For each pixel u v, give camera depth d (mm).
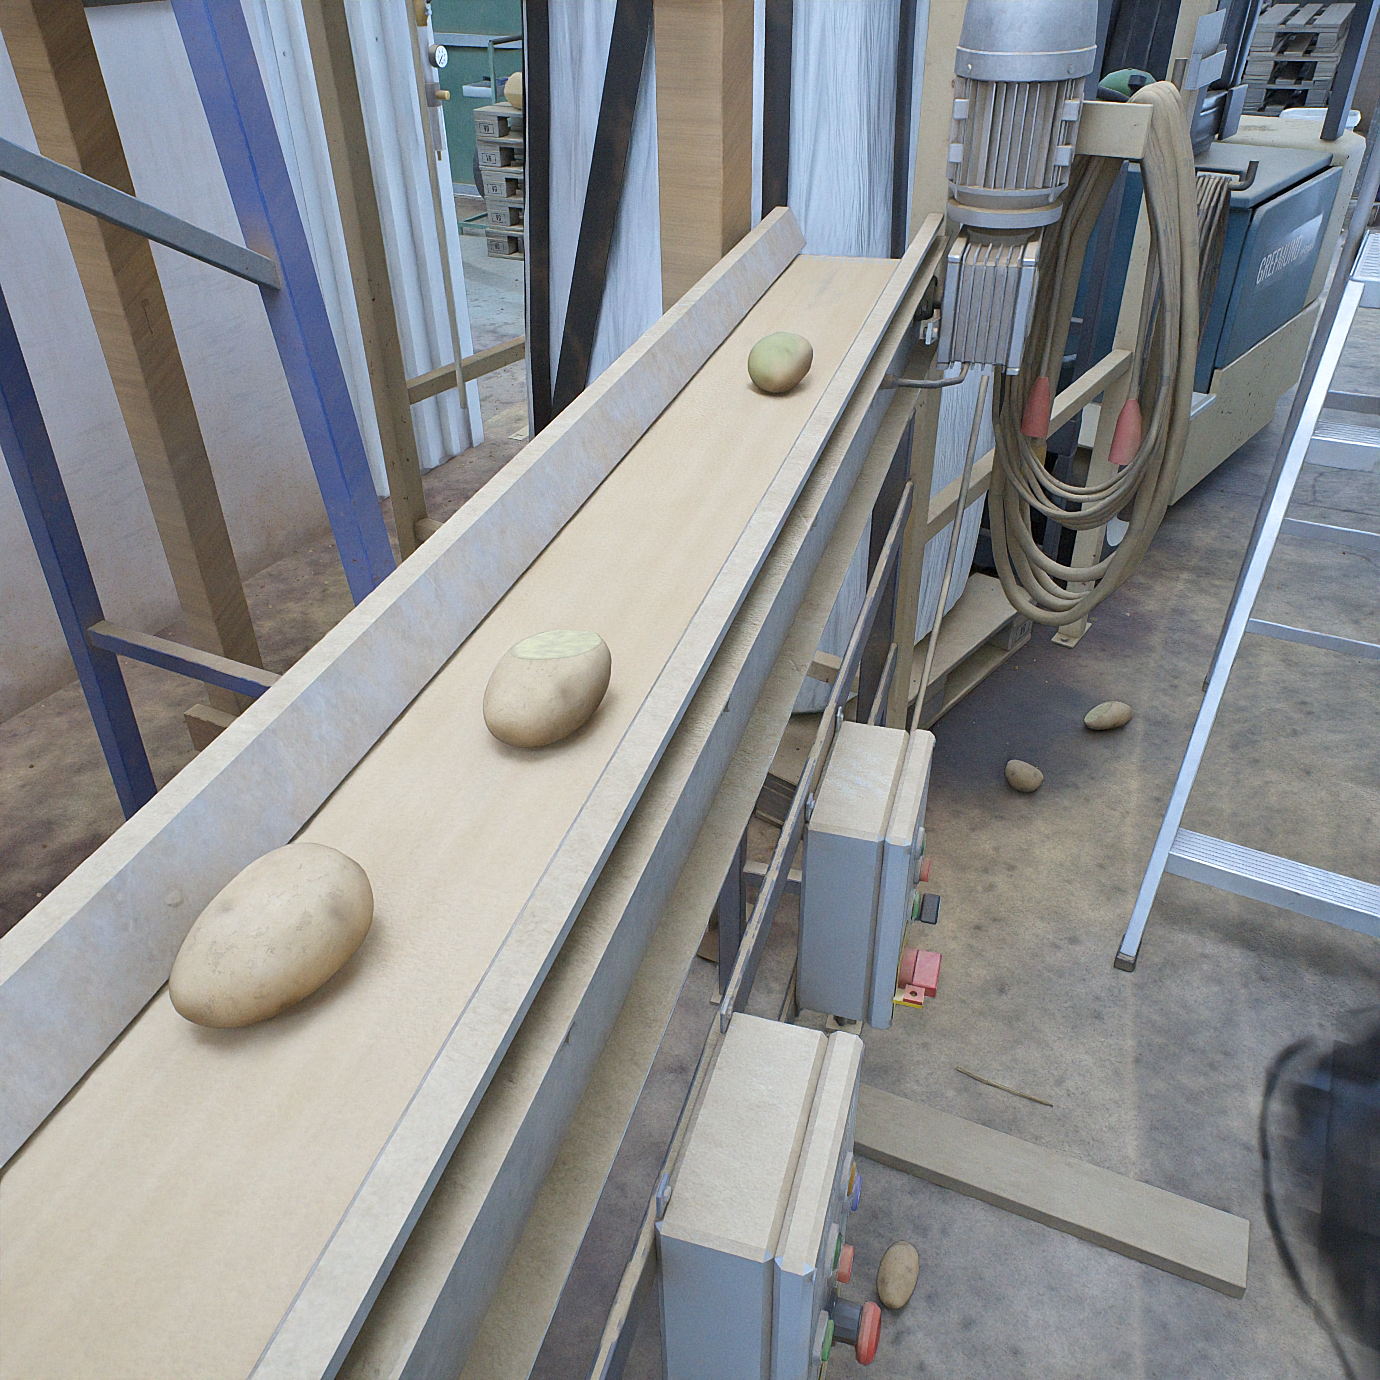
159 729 2880
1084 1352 1630
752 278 1423
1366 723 2806
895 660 1628
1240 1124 1918
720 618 715
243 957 500
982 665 3005
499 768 678
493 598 826
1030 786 2585
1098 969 2190
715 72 1382
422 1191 405
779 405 1145
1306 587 3342
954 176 1513
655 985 704
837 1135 699
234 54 1278
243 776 609
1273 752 2721
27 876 2458
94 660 2061
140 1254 441
